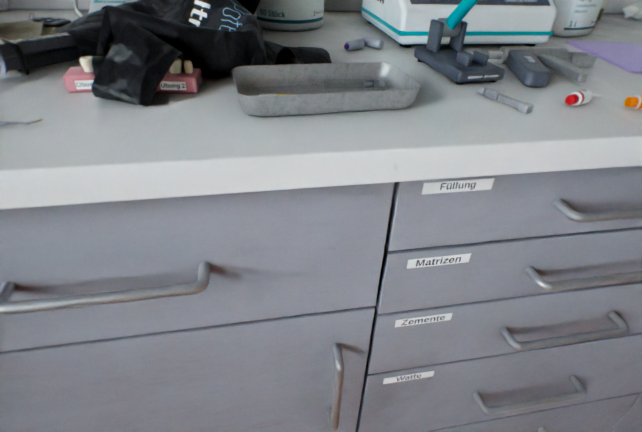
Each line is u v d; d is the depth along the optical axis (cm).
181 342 44.1
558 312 54.3
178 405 50.1
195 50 43.3
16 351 40.8
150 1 59.3
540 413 70.1
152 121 36.0
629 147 37.9
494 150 35.2
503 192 40.8
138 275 38.1
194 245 37.4
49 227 33.7
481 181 39.5
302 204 37.2
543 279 49.8
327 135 35.0
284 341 47.2
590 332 53.6
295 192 36.3
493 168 36.3
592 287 53.2
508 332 53.1
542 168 37.3
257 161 31.6
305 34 64.6
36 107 37.5
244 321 44.2
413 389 58.2
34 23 56.8
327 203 37.6
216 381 48.9
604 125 39.2
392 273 44.3
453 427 67.1
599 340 60.5
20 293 36.8
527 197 41.8
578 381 64.1
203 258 38.5
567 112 41.6
